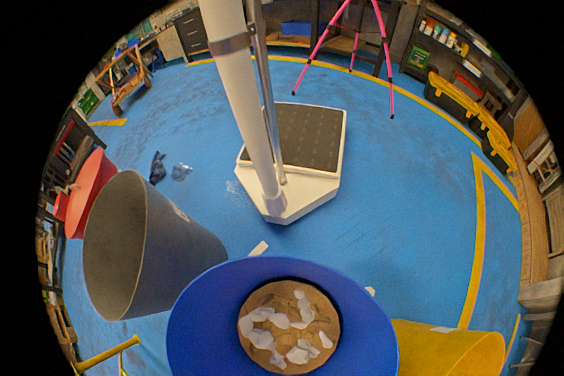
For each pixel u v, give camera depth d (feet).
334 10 2.479
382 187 2.474
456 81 2.611
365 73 3.372
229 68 0.473
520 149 2.635
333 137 2.193
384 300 2.096
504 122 2.146
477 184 2.575
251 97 0.668
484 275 2.116
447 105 2.932
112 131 3.268
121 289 1.101
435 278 2.146
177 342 0.705
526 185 2.233
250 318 1.462
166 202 1.095
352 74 3.314
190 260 1.263
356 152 2.621
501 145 2.280
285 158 2.104
